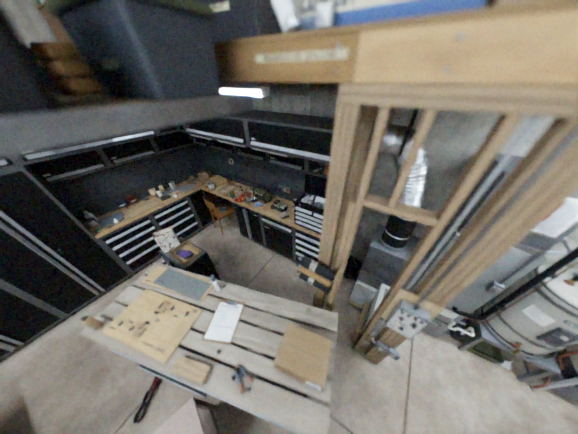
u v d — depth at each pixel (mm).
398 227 1820
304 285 2878
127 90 793
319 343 1179
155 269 1808
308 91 2074
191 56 759
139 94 767
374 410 1799
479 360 2113
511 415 1770
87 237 2362
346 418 1757
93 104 651
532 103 553
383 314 1481
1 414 1784
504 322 1821
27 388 1933
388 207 981
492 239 804
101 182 2669
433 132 1686
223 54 1009
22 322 2123
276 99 2333
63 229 2157
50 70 961
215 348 1289
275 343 1312
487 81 576
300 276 1628
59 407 1821
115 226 2592
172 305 1520
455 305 1872
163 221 3117
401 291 1237
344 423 1732
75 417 1767
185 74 764
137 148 2746
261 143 2091
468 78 593
